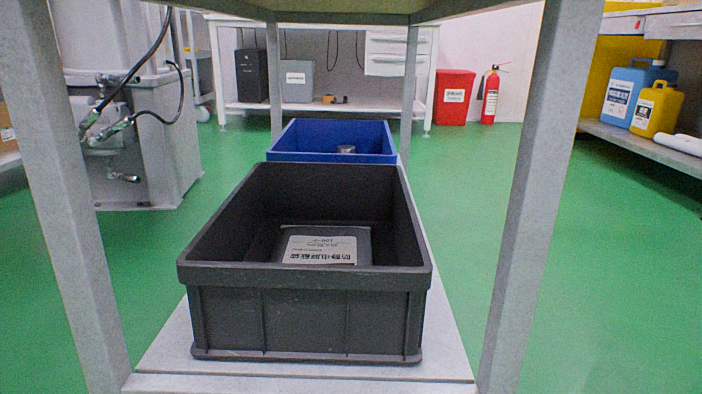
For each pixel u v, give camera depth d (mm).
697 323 973
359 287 535
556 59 374
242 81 2768
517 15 3067
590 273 1173
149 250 1235
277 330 574
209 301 558
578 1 356
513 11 3058
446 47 3159
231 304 559
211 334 579
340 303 555
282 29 3132
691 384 797
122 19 1346
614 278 1151
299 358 582
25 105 398
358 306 557
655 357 863
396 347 582
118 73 1380
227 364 587
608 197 1757
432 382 575
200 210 1524
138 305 986
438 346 631
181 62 1673
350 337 576
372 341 578
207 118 3001
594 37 367
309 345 583
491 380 518
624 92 2288
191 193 1684
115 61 1371
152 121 1409
